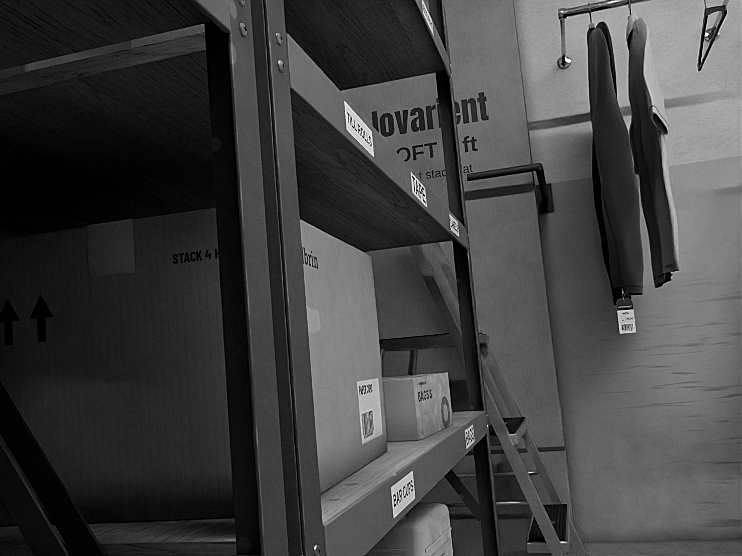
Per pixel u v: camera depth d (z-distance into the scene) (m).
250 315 0.447
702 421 2.292
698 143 2.373
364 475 0.755
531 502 1.523
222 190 0.496
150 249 0.628
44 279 0.650
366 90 2.266
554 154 2.497
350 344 0.817
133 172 0.854
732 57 2.369
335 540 0.544
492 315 2.099
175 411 0.607
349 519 0.580
